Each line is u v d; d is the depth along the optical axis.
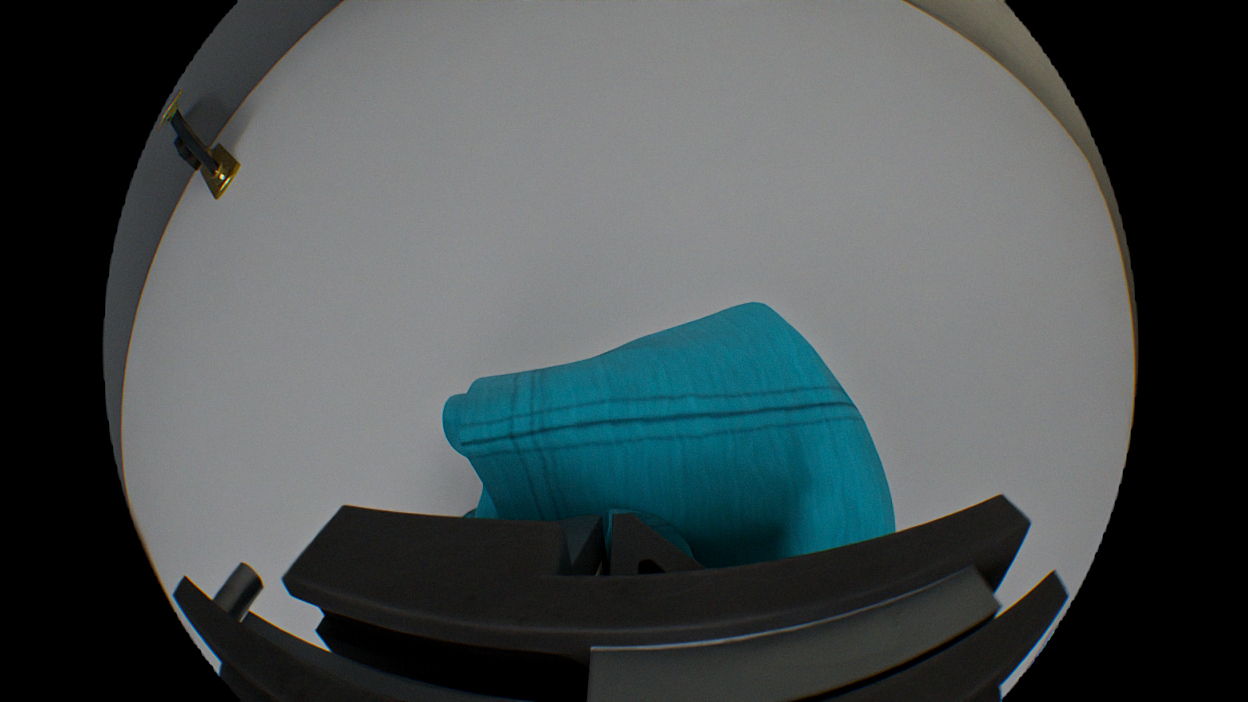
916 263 0.175
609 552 0.082
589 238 0.188
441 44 0.256
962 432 0.149
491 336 0.177
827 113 0.206
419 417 0.169
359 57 0.272
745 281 0.177
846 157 0.195
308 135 0.242
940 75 0.224
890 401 0.157
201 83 0.199
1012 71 0.263
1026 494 0.134
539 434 0.115
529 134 0.211
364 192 0.211
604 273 0.182
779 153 0.197
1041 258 0.171
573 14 0.252
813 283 0.175
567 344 0.174
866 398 0.159
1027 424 0.145
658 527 0.108
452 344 0.178
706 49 0.228
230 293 0.203
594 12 0.251
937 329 0.164
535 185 0.199
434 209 0.201
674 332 0.158
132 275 0.205
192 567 0.144
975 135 0.202
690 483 0.117
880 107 0.208
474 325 0.180
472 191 0.202
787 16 0.243
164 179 0.221
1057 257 0.170
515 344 0.176
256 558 0.150
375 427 0.169
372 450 0.166
